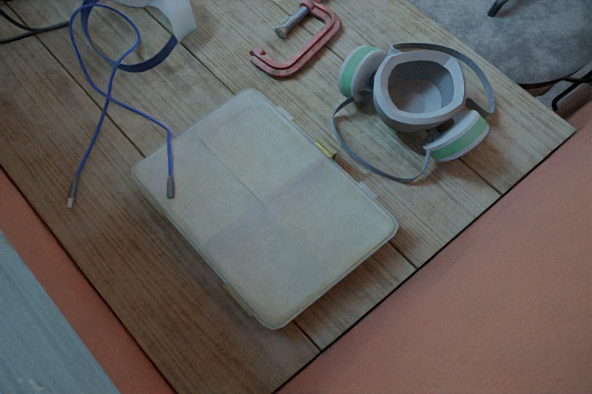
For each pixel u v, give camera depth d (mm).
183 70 591
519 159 539
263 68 573
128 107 567
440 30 606
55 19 625
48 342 294
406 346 267
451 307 271
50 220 524
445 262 425
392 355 272
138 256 507
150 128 563
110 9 605
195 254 507
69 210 527
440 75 521
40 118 571
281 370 463
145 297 491
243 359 467
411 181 532
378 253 503
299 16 597
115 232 517
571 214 260
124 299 491
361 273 496
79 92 583
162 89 582
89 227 520
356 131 555
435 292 341
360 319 495
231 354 469
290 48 600
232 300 488
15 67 598
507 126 554
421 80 540
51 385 260
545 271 208
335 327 477
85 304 449
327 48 599
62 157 551
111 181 539
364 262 500
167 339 475
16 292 309
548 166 482
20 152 555
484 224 454
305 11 600
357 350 359
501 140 548
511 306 201
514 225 346
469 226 520
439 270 411
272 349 470
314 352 468
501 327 188
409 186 529
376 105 490
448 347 213
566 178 359
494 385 148
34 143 559
